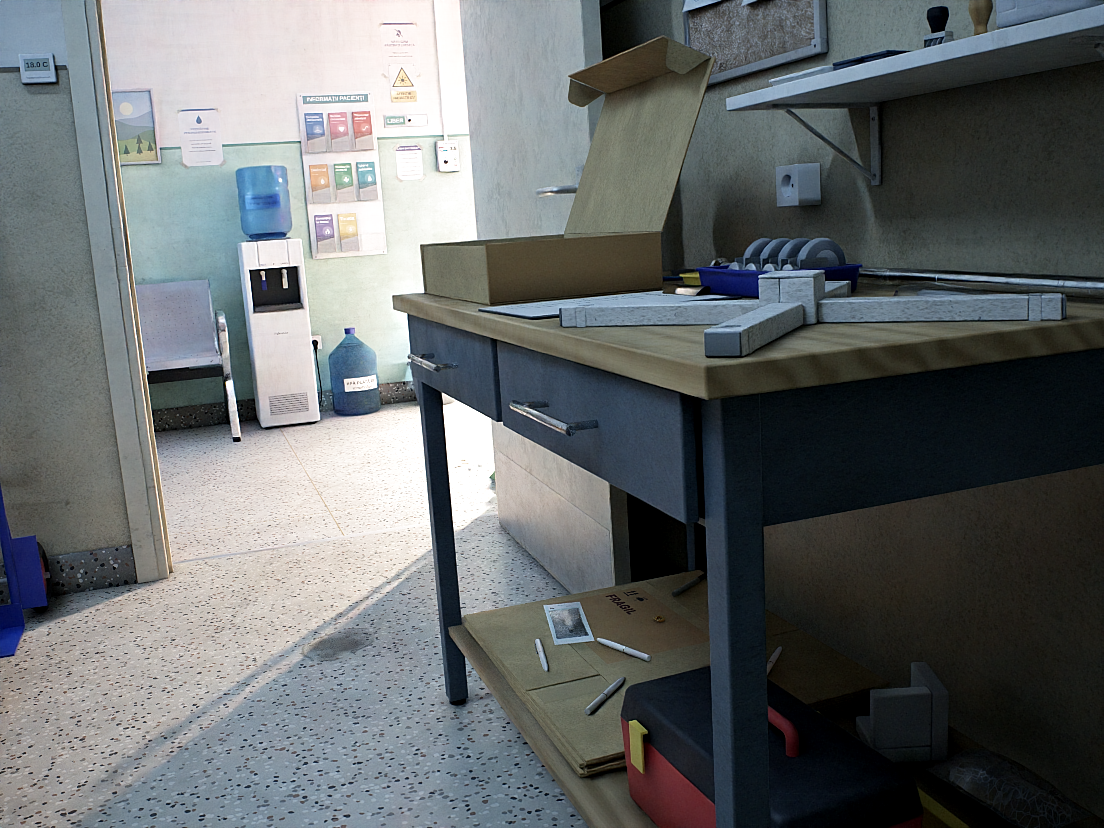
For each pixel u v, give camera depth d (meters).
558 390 1.256
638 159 1.890
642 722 1.395
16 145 2.854
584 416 1.184
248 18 5.542
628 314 1.207
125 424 3.053
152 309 5.483
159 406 5.688
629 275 1.716
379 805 1.832
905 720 1.505
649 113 1.900
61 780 1.974
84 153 2.907
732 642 0.956
